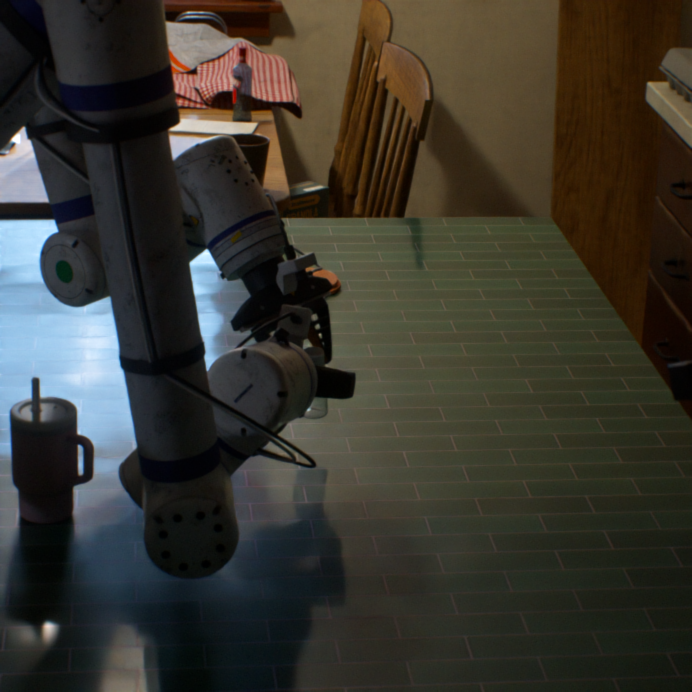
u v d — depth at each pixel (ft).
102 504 7.428
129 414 8.245
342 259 10.252
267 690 6.205
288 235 10.609
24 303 9.482
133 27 5.817
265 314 7.774
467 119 15.194
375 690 6.224
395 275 10.036
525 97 15.168
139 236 6.097
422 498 7.561
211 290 9.738
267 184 11.317
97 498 7.476
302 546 7.150
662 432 8.233
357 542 7.193
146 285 6.163
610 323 9.461
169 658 6.373
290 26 14.786
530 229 10.838
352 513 7.419
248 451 6.920
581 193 15.157
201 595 6.779
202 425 6.415
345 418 8.273
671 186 11.245
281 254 7.900
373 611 6.708
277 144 12.144
